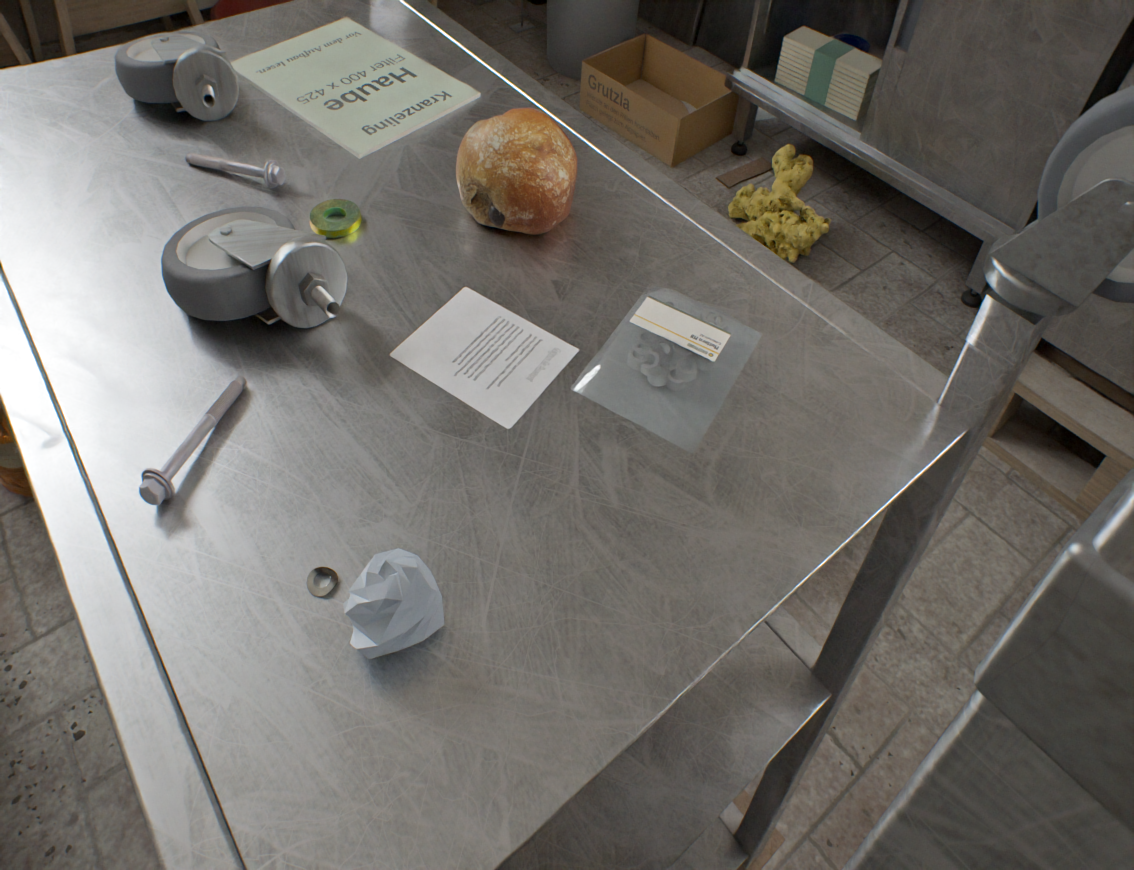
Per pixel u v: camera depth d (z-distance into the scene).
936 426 0.497
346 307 0.547
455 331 0.535
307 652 0.381
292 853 0.325
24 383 0.488
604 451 0.472
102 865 0.957
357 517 0.433
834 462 0.474
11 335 0.514
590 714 0.367
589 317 0.552
